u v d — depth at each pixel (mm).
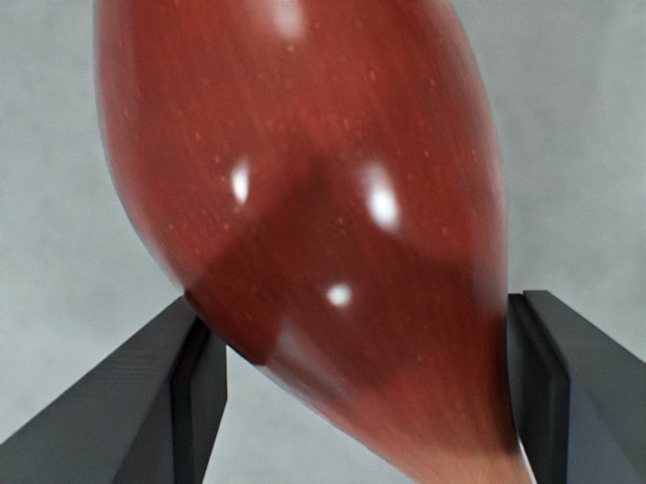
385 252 108
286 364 117
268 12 106
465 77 114
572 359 113
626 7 141
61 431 95
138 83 111
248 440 161
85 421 97
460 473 124
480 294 116
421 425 119
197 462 116
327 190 106
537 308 133
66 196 154
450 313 113
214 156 107
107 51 115
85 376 109
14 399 163
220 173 107
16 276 158
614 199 148
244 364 158
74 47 148
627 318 152
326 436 160
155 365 113
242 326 115
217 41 106
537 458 119
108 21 115
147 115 110
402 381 115
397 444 122
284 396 159
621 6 141
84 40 148
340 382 116
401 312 111
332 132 105
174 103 108
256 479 163
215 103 106
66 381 161
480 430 122
